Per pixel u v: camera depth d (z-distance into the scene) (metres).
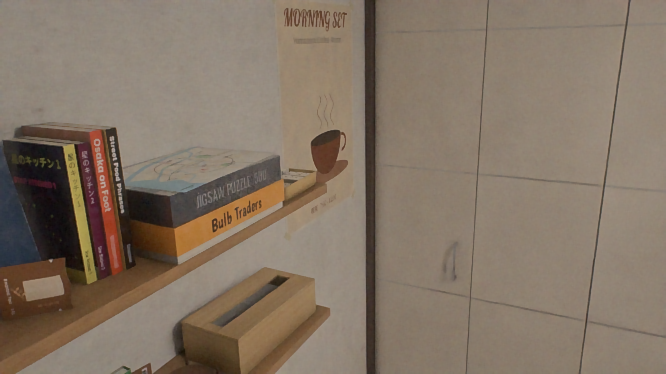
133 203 0.690
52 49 0.697
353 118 1.599
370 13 1.577
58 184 0.607
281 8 1.175
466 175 1.599
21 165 0.630
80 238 0.618
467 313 1.724
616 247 1.459
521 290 1.618
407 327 1.846
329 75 1.421
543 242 1.547
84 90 0.746
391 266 1.809
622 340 1.519
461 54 1.510
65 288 0.570
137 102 0.834
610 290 1.497
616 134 1.384
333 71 1.440
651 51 1.300
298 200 0.955
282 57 1.200
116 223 0.655
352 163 1.627
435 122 1.599
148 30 0.839
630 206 1.415
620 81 1.347
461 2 1.472
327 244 1.530
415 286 1.786
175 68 0.901
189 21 0.920
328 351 1.621
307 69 1.310
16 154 0.628
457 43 1.507
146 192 0.674
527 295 1.613
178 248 0.676
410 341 1.856
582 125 1.415
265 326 0.952
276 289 1.055
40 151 0.605
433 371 1.846
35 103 0.683
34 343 0.513
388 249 1.796
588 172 1.440
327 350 1.613
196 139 0.969
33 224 0.652
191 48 0.931
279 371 1.352
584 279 1.522
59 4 0.699
